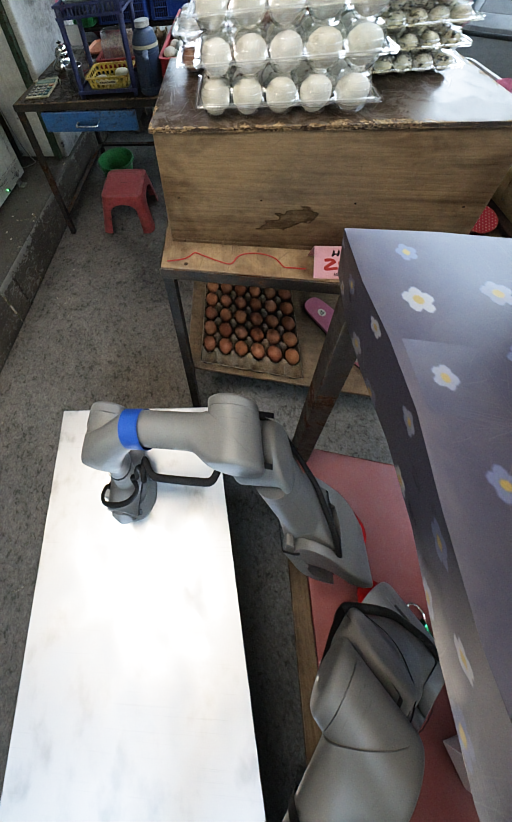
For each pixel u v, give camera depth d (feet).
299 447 2.192
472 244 0.987
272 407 3.950
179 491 2.581
